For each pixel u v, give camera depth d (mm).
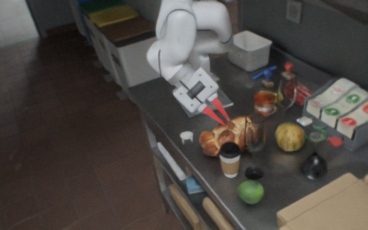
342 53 1271
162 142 1432
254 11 1641
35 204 2249
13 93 3460
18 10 5680
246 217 927
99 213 2141
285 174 1038
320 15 1295
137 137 2711
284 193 980
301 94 1340
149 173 2376
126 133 2764
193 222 1667
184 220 1767
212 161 1111
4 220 2167
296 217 860
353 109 1154
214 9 992
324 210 870
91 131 2830
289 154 1104
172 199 1885
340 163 1053
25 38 4635
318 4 1283
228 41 1129
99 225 2069
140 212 2115
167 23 862
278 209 939
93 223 2085
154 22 2913
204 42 1199
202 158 1126
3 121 3068
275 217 919
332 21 1256
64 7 4504
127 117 2943
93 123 2918
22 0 6138
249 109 1322
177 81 867
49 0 4372
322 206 880
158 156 1680
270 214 928
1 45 4518
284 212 875
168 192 1928
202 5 1001
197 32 1214
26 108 3207
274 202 958
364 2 714
